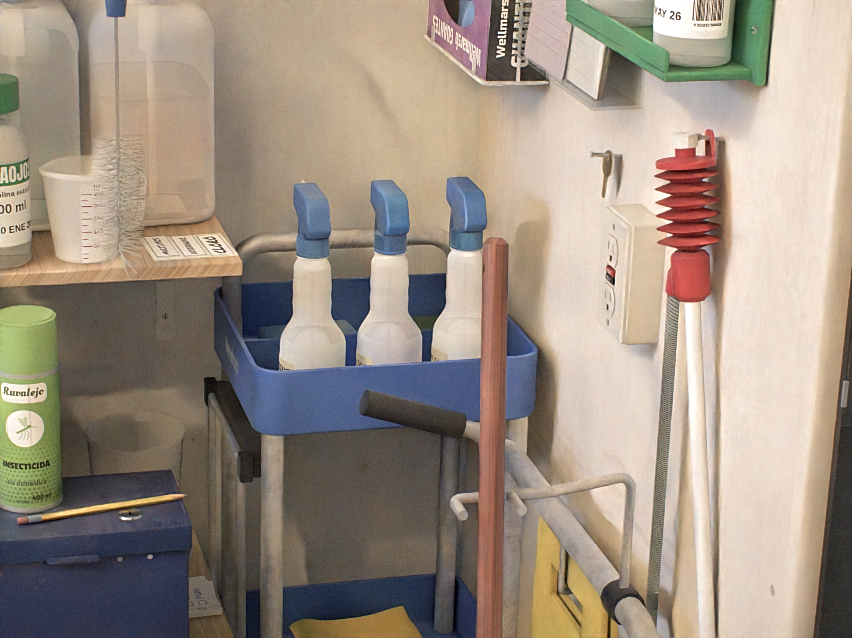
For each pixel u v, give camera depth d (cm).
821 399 167.4
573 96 219.2
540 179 231.4
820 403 167.5
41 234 222.9
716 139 181.0
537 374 236.6
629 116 203.6
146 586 209.4
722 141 181.3
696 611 193.9
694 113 187.7
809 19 163.9
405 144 251.8
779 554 175.1
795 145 167.6
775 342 173.4
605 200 211.5
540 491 187.6
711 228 180.2
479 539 184.7
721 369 184.9
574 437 225.3
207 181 226.9
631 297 196.9
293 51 244.5
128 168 206.3
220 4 240.5
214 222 229.0
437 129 252.3
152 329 251.4
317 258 221.3
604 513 217.3
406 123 251.0
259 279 252.8
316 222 218.4
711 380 187.2
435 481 268.1
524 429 229.4
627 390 208.4
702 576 187.3
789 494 172.5
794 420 170.7
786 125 169.0
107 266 213.4
